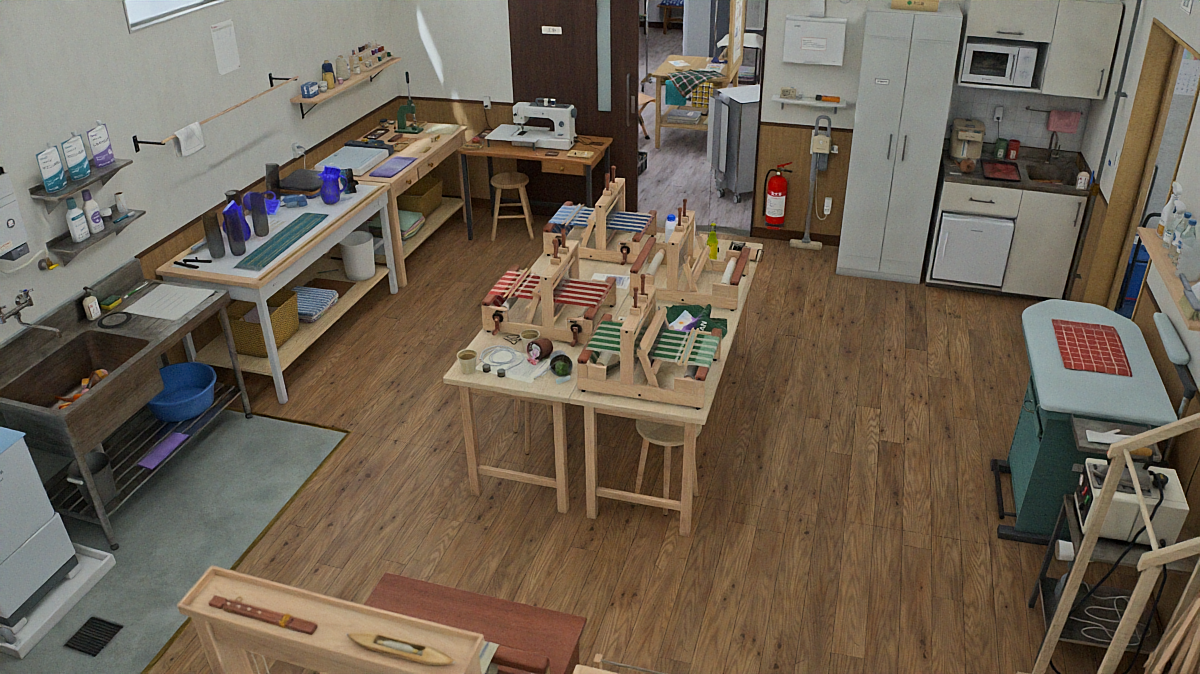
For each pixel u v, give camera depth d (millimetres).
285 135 5994
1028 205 5789
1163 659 2109
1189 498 3468
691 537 4221
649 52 12395
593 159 6517
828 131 6442
